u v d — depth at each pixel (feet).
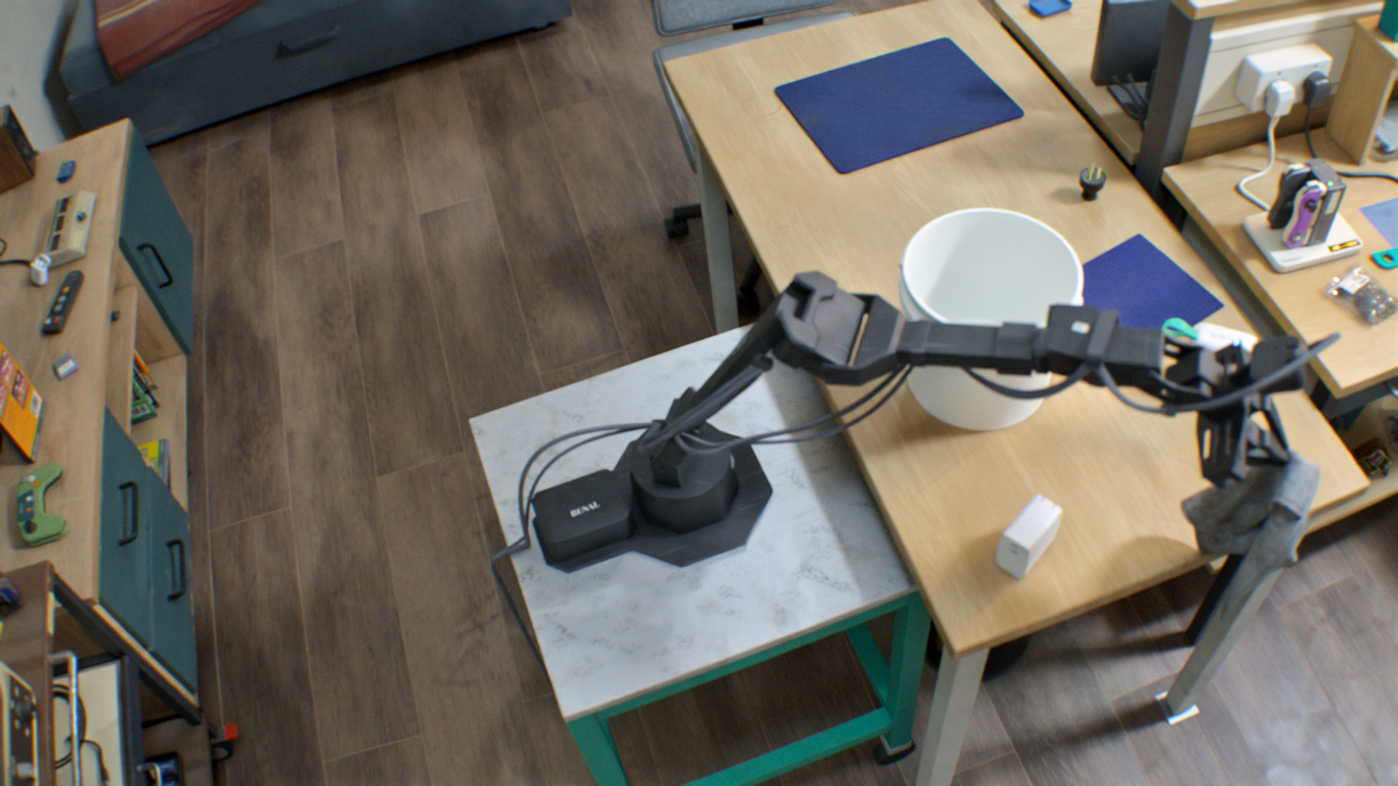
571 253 8.841
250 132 10.333
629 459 4.900
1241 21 4.701
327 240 9.214
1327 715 5.959
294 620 6.967
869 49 6.180
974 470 4.395
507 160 9.641
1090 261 5.021
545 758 6.288
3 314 6.566
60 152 7.640
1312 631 6.309
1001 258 4.567
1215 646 5.388
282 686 6.673
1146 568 4.052
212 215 9.598
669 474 4.440
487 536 7.268
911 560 4.175
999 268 4.609
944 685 4.593
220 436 7.979
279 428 7.979
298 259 9.103
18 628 4.468
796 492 4.761
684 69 6.190
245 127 10.397
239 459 7.829
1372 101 4.881
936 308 4.751
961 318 4.850
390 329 8.499
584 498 4.614
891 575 4.476
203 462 7.838
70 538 5.405
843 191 5.454
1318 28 4.813
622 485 4.639
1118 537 4.147
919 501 4.328
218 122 10.513
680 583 4.534
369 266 8.962
